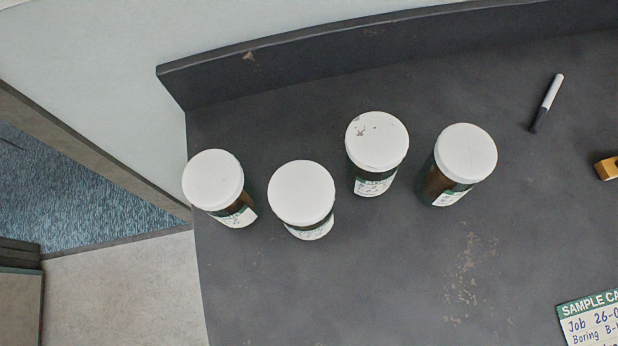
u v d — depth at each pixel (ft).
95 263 4.269
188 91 1.474
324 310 1.215
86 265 4.263
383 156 1.005
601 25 1.635
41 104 1.350
